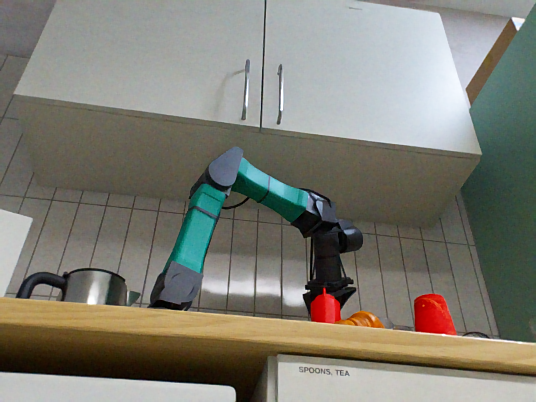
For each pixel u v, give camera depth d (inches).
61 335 26.03
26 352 27.71
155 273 51.81
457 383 27.69
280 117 48.63
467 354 27.90
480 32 88.29
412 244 59.06
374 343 27.41
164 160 52.43
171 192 56.39
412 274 56.60
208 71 52.36
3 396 23.99
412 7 89.83
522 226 51.87
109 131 49.44
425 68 58.39
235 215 57.60
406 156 51.39
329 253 45.25
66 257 51.42
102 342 26.65
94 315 25.97
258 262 54.41
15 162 57.32
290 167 52.91
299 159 51.95
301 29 59.24
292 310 51.70
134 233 54.21
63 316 25.71
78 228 53.57
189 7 58.32
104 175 54.40
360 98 53.56
